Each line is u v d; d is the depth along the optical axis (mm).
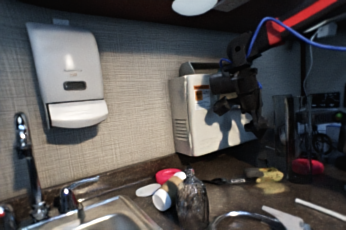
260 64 997
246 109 572
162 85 710
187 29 754
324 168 627
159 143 716
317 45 421
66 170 563
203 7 536
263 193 512
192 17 669
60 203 456
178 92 676
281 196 489
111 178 611
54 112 439
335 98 1101
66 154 561
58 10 533
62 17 538
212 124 682
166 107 724
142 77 668
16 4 493
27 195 503
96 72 495
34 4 504
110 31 606
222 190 549
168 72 720
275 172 563
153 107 696
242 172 657
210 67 804
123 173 630
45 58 439
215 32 829
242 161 759
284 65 1110
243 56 501
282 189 522
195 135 646
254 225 394
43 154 532
